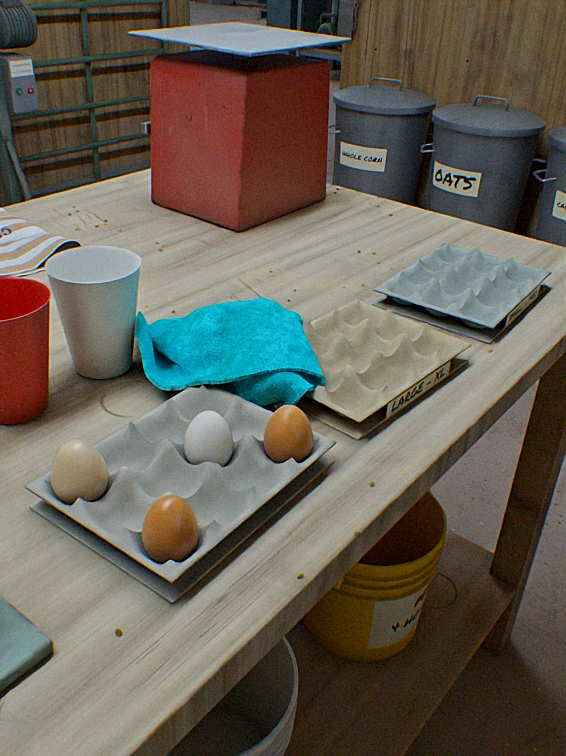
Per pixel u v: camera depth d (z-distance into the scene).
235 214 1.150
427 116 2.762
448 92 2.898
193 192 1.191
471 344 0.883
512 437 2.170
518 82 2.718
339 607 1.191
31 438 0.690
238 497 0.603
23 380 0.680
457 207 2.621
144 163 3.920
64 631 0.507
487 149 2.480
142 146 3.870
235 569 0.561
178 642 0.503
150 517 0.536
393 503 0.640
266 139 1.135
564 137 2.336
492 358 0.856
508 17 2.652
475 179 2.541
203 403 0.729
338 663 1.245
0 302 0.715
